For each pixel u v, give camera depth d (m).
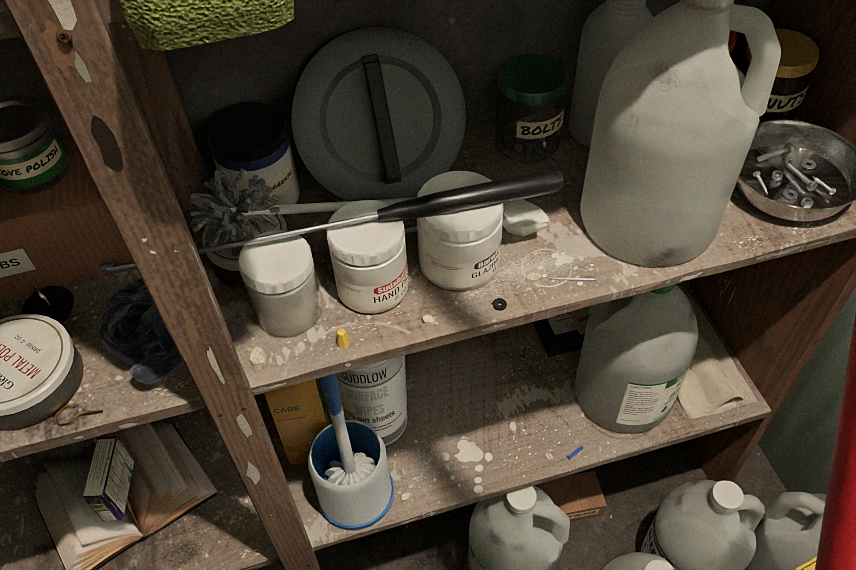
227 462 1.206
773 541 1.246
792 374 1.163
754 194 0.885
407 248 0.892
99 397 0.780
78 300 0.858
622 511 1.477
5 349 0.768
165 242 0.583
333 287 0.859
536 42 0.953
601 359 1.109
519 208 0.912
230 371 0.724
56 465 1.133
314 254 0.890
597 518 1.470
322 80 0.859
